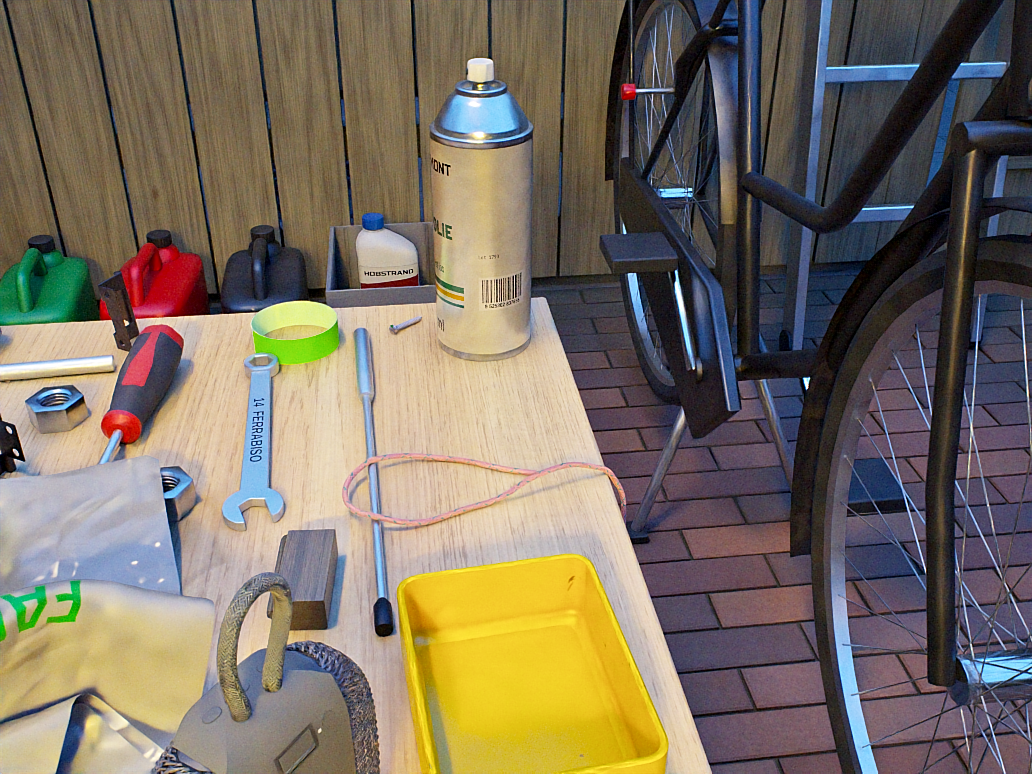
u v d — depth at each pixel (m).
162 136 1.982
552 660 0.469
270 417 0.650
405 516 0.564
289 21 1.905
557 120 2.063
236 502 0.564
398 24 1.932
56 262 1.917
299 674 0.331
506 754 0.424
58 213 2.031
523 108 2.042
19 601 0.383
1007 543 1.515
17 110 1.924
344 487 0.571
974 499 1.606
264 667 0.322
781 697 1.261
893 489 1.324
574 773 0.372
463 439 0.629
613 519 0.562
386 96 1.997
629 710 0.425
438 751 0.425
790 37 2.037
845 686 1.114
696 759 0.425
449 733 0.433
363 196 2.093
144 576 0.510
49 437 0.630
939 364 0.776
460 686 0.455
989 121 0.732
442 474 0.598
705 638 1.347
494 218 0.660
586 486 0.588
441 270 0.693
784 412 1.823
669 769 0.421
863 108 2.131
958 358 0.767
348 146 2.037
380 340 0.739
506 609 0.483
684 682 1.282
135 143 1.982
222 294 1.835
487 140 0.635
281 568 0.499
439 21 1.938
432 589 0.467
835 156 2.177
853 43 2.059
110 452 0.596
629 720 0.426
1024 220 2.279
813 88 1.786
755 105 1.297
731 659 1.315
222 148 2.007
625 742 0.428
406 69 1.976
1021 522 1.557
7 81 1.896
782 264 2.294
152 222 2.065
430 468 0.603
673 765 0.423
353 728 0.351
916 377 1.930
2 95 1.907
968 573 1.458
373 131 2.028
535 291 2.249
